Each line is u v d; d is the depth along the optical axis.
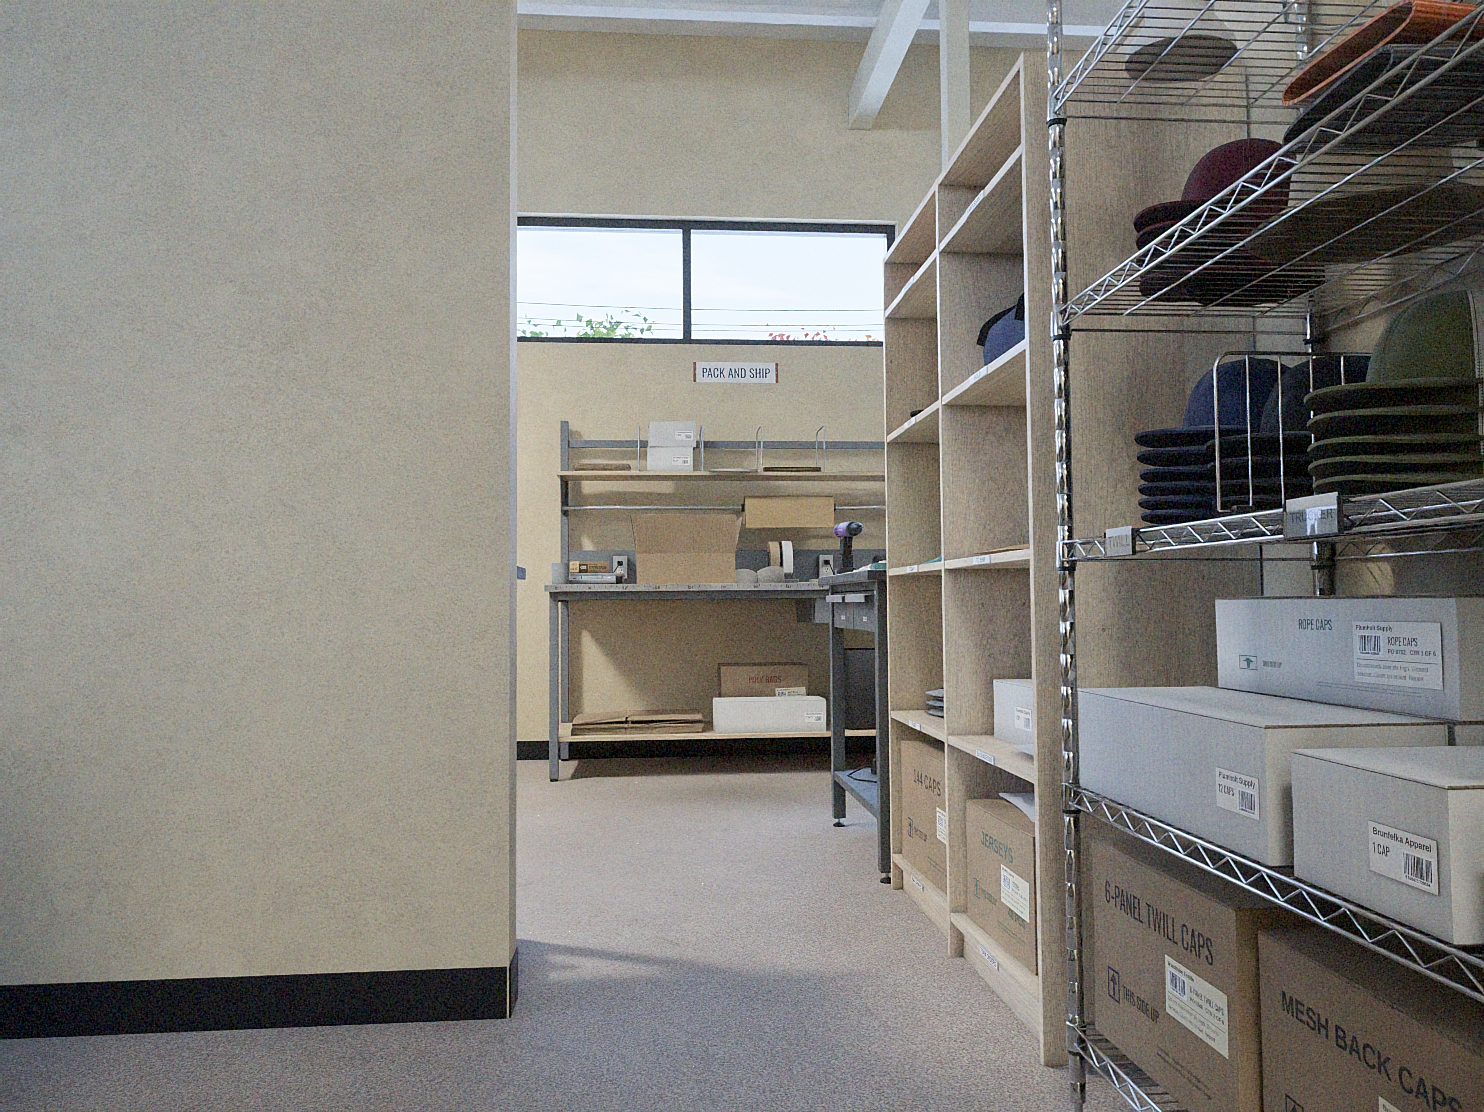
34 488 2.110
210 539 2.134
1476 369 1.131
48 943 2.074
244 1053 1.983
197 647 2.123
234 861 2.111
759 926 2.736
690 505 5.850
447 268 2.199
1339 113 1.037
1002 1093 1.796
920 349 3.154
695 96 5.955
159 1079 1.877
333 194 2.186
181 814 2.106
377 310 2.183
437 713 2.157
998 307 2.568
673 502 5.842
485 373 2.196
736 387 5.901
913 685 3.107
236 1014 2.095
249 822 2.117
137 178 2.154
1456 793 0.911
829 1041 2.015
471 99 2.219
